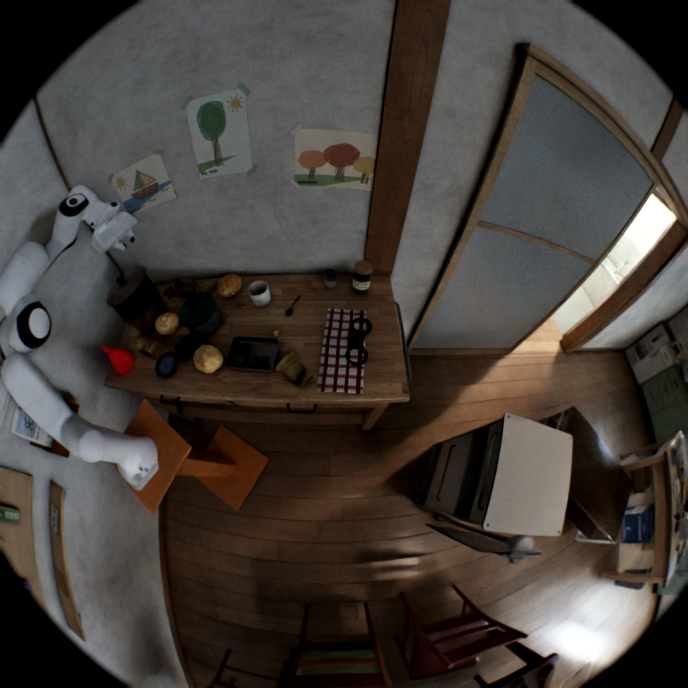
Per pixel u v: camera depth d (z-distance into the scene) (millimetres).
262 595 878
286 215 820
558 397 1740
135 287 682
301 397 789
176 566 855
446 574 1019
